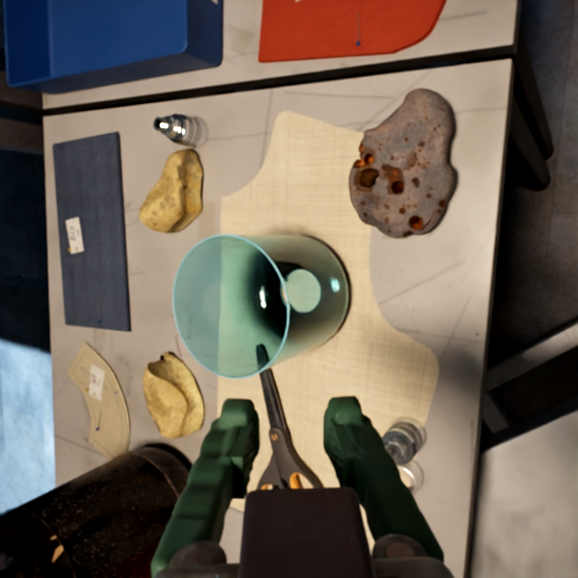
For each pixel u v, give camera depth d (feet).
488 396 3.237
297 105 1.538
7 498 7.406
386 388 1.477
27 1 2.005
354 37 1.406
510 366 3.141
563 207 3.300
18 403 6.986
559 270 3.350
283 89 1.558
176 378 1.844
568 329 2.953
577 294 3.309
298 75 1.543
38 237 6.347
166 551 0.518
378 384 1.489
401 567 0.442
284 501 0.428
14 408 7.060
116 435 2.130
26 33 2.014
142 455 1.852
